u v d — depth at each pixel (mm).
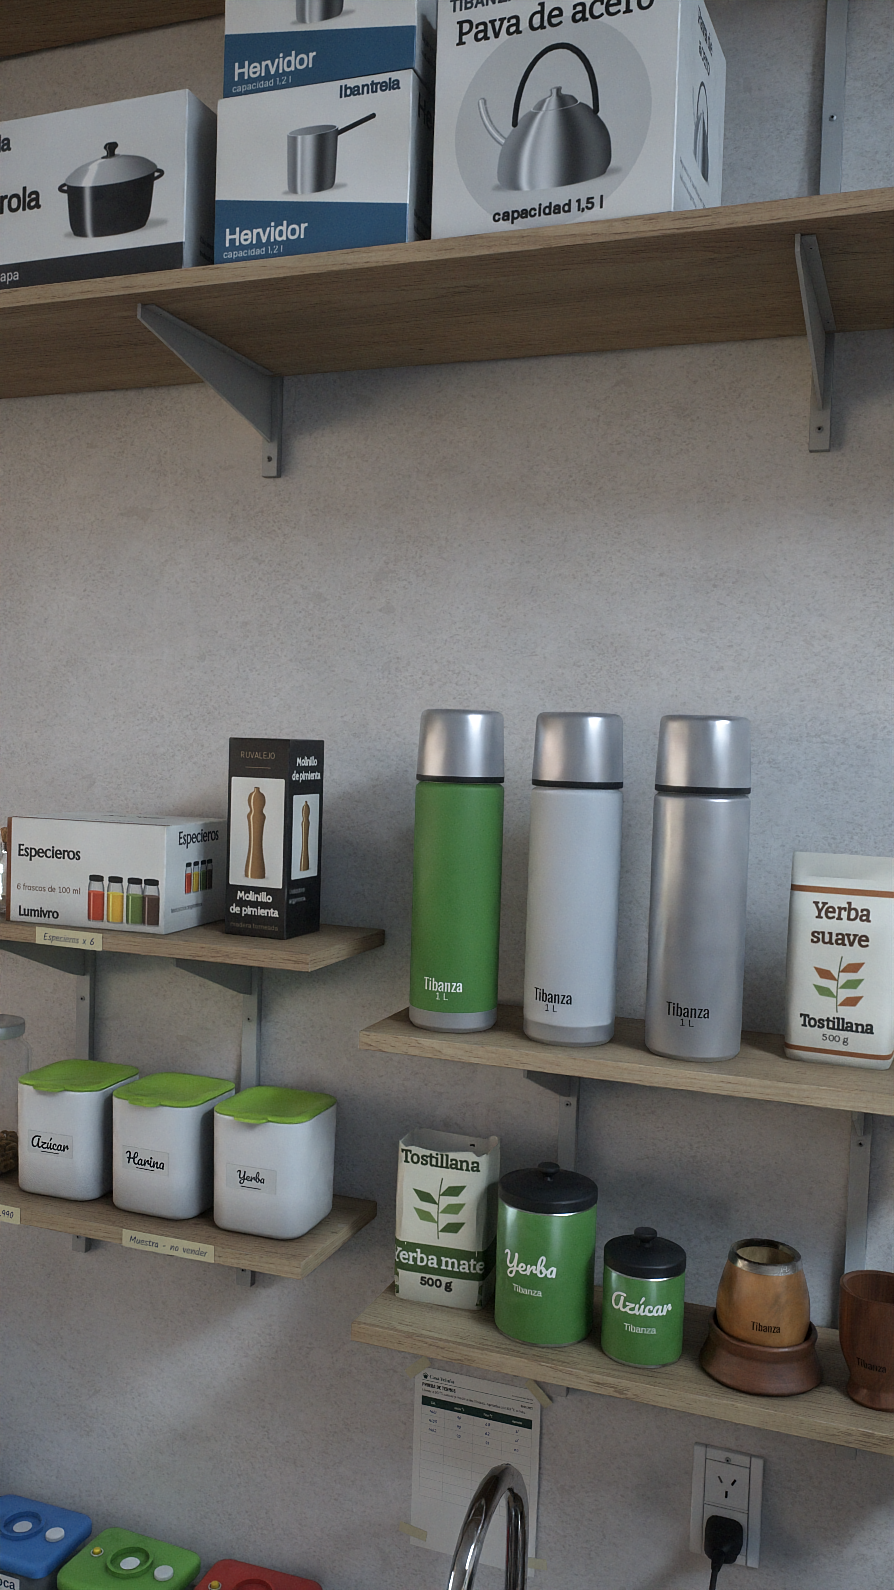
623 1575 1374
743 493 1294
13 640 1620
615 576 1344
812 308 1117
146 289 1187
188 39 1505
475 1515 1150
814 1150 1290
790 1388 1136
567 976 1199
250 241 1153
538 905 1213
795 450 1275
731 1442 1328
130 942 1334
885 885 1169
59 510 1589
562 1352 1209
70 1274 1619
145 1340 1582
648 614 1333
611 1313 1197
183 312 1244
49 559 1597
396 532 1430
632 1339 1182
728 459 1299
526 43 1059
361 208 1115
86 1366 1615
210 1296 1547
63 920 1386
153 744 1551
